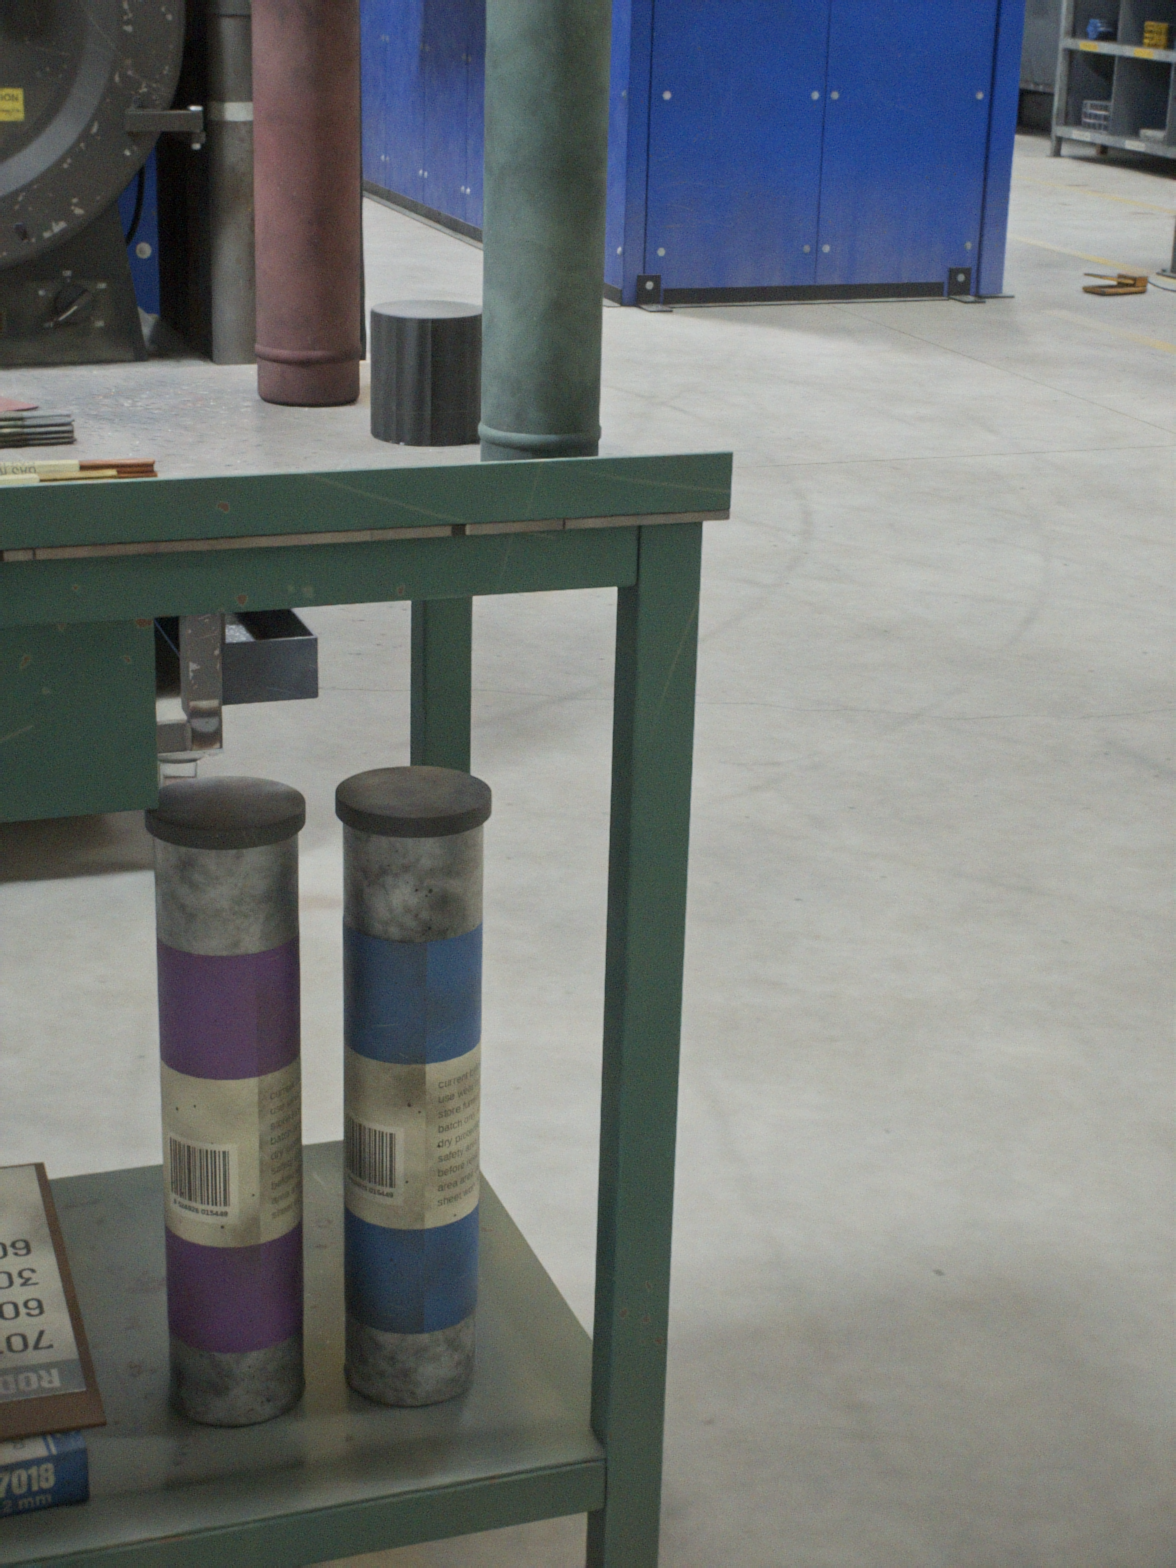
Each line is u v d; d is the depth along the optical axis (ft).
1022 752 11.426
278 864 4.583
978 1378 6.583
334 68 4.793
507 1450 4.862
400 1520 4.747
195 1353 4.875
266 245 4.910
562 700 11.974
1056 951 9.273
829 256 23.779
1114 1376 6.609
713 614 13.468
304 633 9.811
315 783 10.781
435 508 4.092
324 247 4.891
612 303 23.355
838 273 23.864
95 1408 4.735
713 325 22.428
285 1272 4.859
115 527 3.928
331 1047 8.347
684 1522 5.969
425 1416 4.963
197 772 9.535
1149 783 11.071
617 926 4.546
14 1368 4.848
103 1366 5.099
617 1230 4.700
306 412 4.946
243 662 9.579
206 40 8.961
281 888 4.604
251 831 4.506
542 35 4.043
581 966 9.028
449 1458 4.832
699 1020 8.623
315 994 8.740
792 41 22.987
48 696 4.134
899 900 9.703
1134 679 12.548
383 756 11.138
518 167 4.120
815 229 23.645
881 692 12.230
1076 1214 7.419
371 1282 4.921
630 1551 4.947
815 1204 7.434
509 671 12.392
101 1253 5.516
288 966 4.668
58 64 8.639
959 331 22.479
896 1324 6.821
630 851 4.454
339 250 4.911
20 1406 4.735
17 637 4.086
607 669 12.468
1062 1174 7.650
